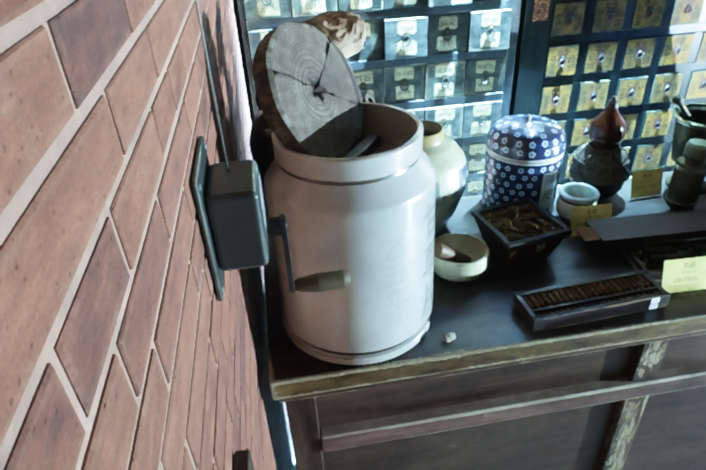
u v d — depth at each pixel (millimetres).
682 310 1087
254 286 1199
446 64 2116
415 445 1211
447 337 1034
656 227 1243
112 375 256
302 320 985
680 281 1122
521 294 1099
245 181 587
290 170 855
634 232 1230
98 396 242
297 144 833
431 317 1077
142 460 283
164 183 423
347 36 1090
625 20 2146
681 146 1414
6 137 185
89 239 249
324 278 686
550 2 2060
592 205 1295
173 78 524
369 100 1142
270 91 805
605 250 1266
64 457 196
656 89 2327
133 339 295
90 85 279
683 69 2302
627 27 2163
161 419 329
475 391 1146
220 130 584
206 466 445
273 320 1116
